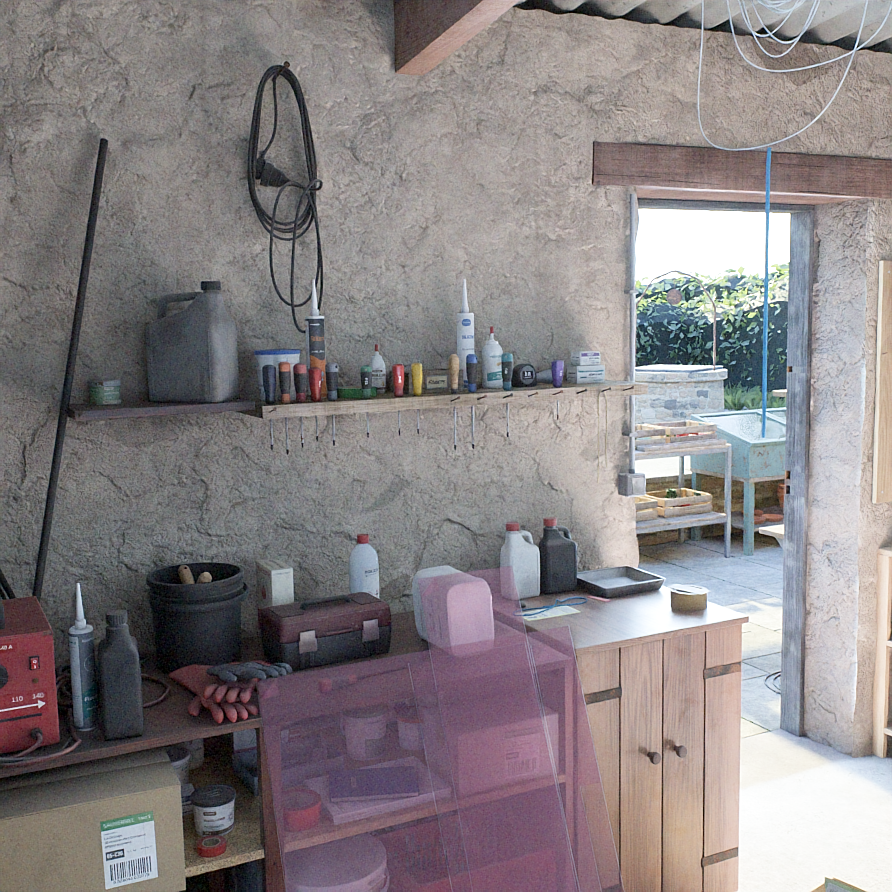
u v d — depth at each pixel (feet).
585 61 10.563
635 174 10.918
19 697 6.914
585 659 8.878
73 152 8.520
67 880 6.793
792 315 13.563
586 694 8.908
